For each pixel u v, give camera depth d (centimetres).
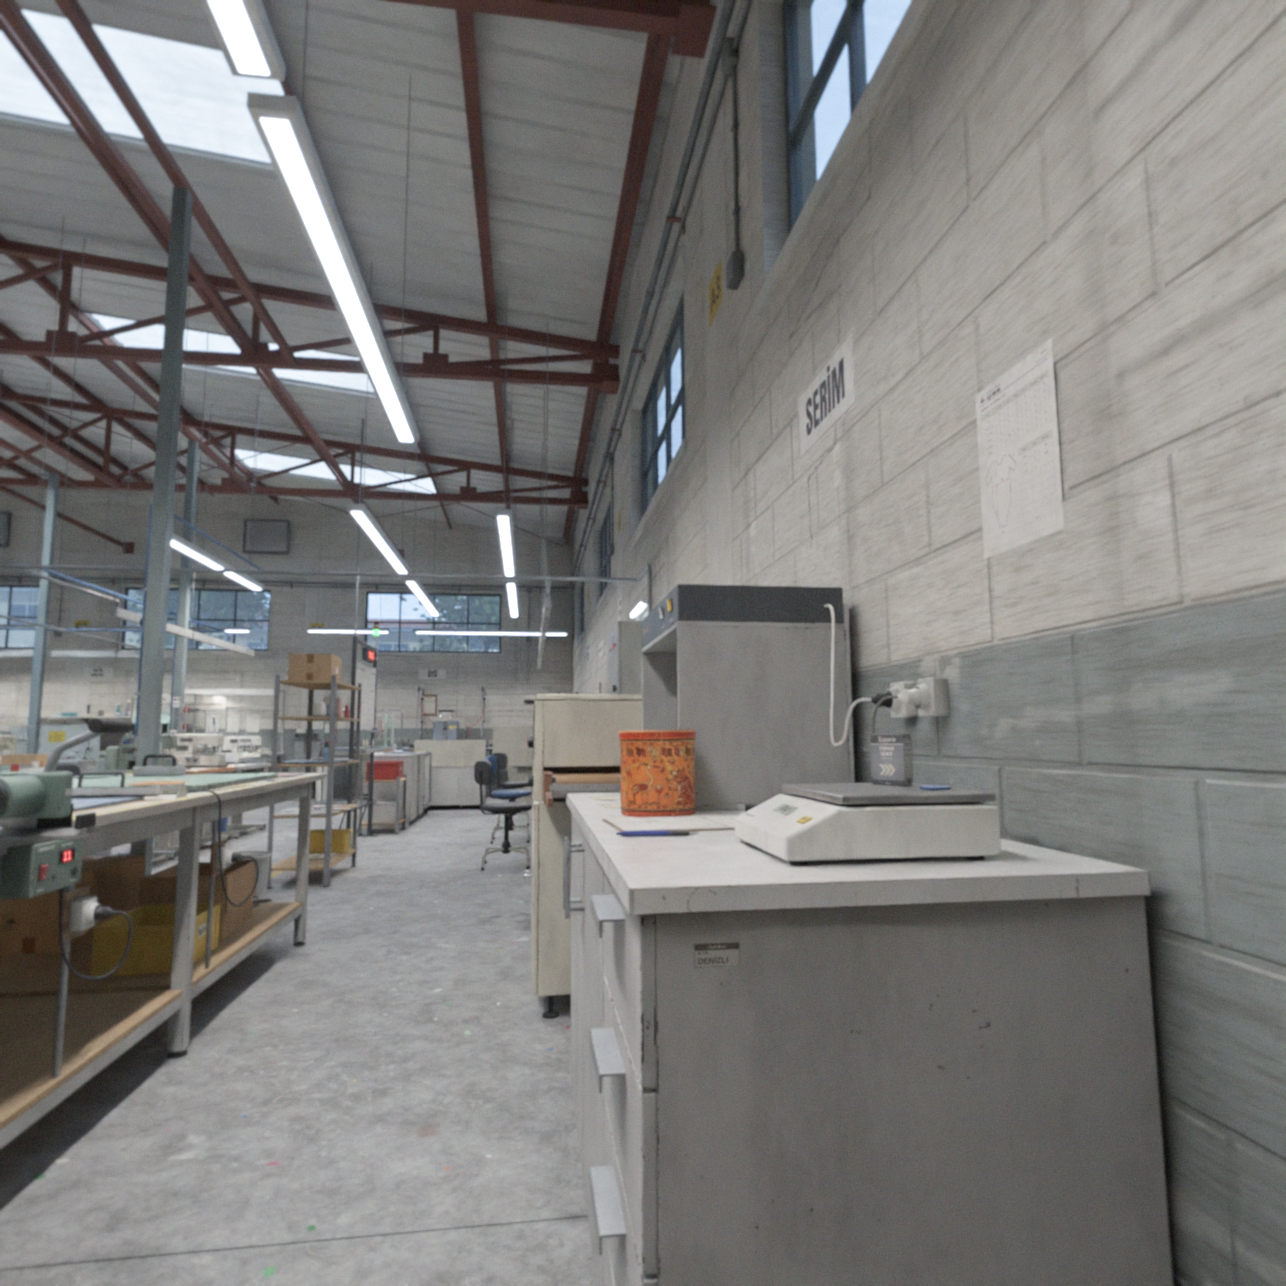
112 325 830.1
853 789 115.6
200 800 261.9
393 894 533.7
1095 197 112.6
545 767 316.8
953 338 149.6
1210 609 92.5
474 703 1426.9
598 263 624.0
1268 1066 84.7
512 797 797.6
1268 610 85.2
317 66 463.5
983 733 138.5
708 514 353.5
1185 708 95.9
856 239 195.0
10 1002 252.6
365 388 919.3
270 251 658.8
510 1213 176.1
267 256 664.2
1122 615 106.5
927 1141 92.0
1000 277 134.8
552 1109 225.0
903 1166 91.3
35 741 915.4
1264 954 85.3
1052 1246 92.7
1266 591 85.8
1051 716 120.5
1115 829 107.1
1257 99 87.1
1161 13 100.7
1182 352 96.9
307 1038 279.2
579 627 1378.2
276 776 373.2
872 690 183.5
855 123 191.2
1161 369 100.1
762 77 280.4
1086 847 112.7
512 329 709.5
